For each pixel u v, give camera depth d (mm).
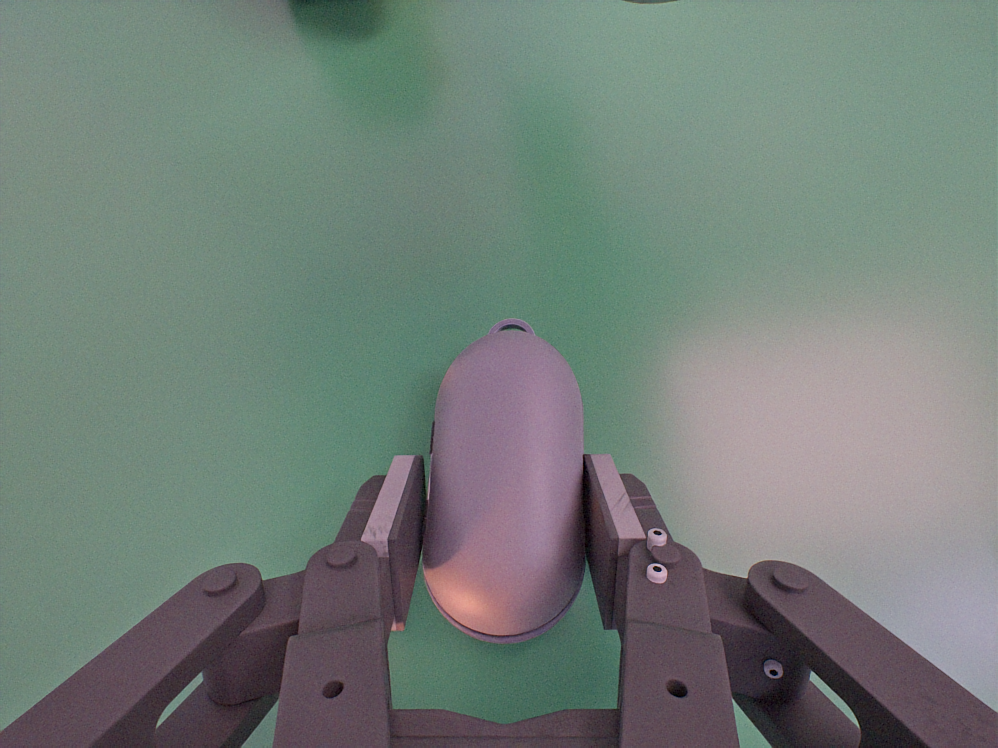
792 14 196
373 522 103
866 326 150
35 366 183
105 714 64
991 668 118
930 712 63
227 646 82
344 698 60
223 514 154
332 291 178
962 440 136
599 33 206
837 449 139
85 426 171
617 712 66
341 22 228
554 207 179
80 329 186
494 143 192
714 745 55
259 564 148
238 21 238
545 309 165
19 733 62
